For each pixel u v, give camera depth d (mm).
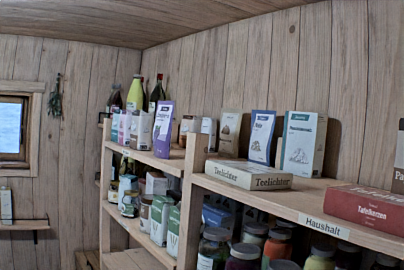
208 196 1290
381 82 782
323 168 945
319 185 783
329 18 924
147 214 1107
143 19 1389
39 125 1814
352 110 864
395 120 746
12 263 1777
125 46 2032
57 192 1930
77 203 2010
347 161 874
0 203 1652
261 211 1060
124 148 1219
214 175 788
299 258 982
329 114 932
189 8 1199
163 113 1061
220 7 1156
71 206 1989
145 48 2065
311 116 886
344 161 882
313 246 703
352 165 858
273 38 1136
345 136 883
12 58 1681
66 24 1483
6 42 1644
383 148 776
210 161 809
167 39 1771
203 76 1510
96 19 1400
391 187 689
